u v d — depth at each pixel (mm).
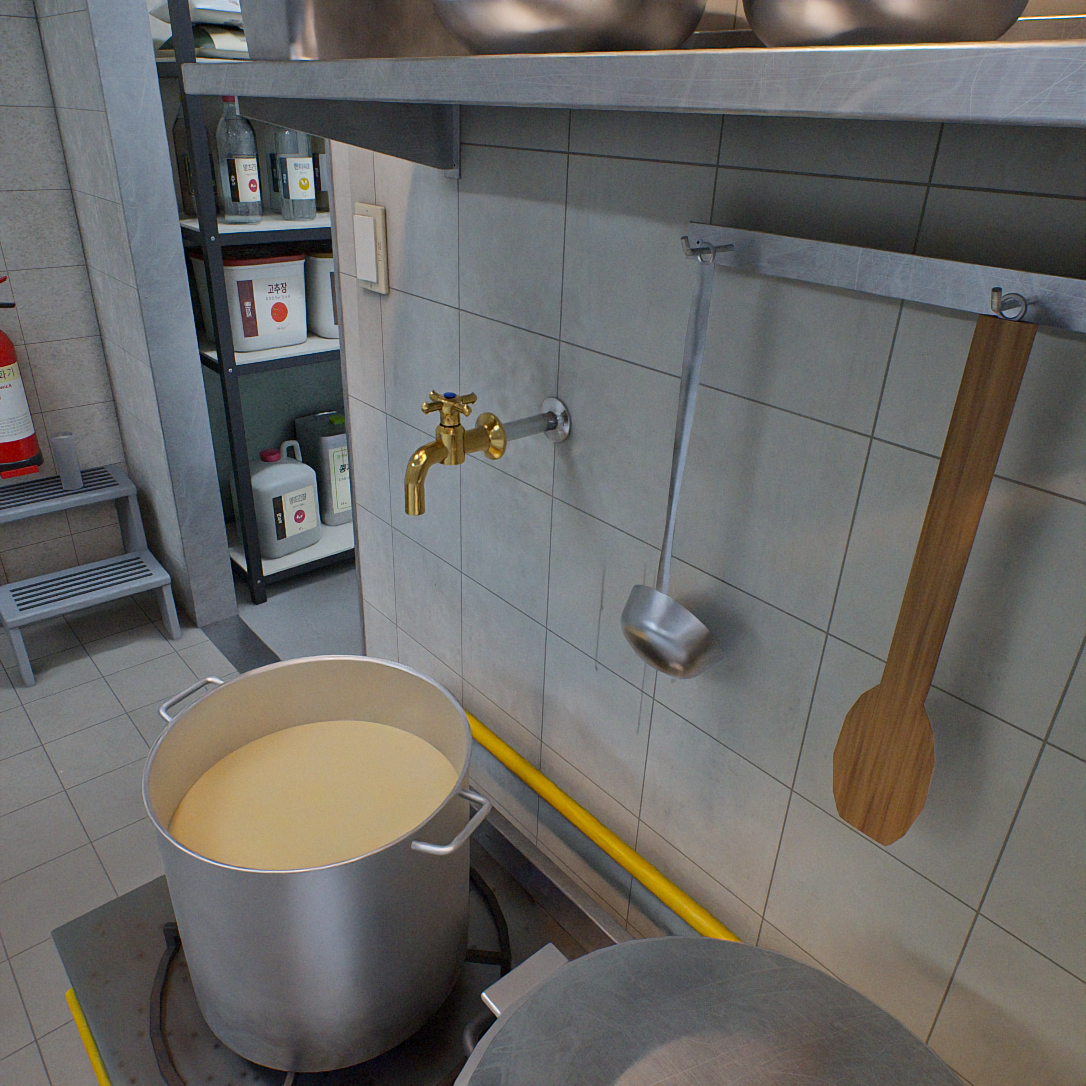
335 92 668
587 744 1177
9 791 1952
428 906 939
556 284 970
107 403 2587
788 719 885
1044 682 671
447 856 946
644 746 1081
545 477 1084
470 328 1118
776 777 921
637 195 846
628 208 860
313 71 684
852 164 674
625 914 1222
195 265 2449
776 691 887
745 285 780
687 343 749
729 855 1015
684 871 1090
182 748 1025
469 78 546
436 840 912
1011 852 734
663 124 800
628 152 840
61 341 2443
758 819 960
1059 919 717
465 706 1418
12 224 2264
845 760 743
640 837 1142
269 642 2520
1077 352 591
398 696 1140
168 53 2232
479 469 1193
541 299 997
